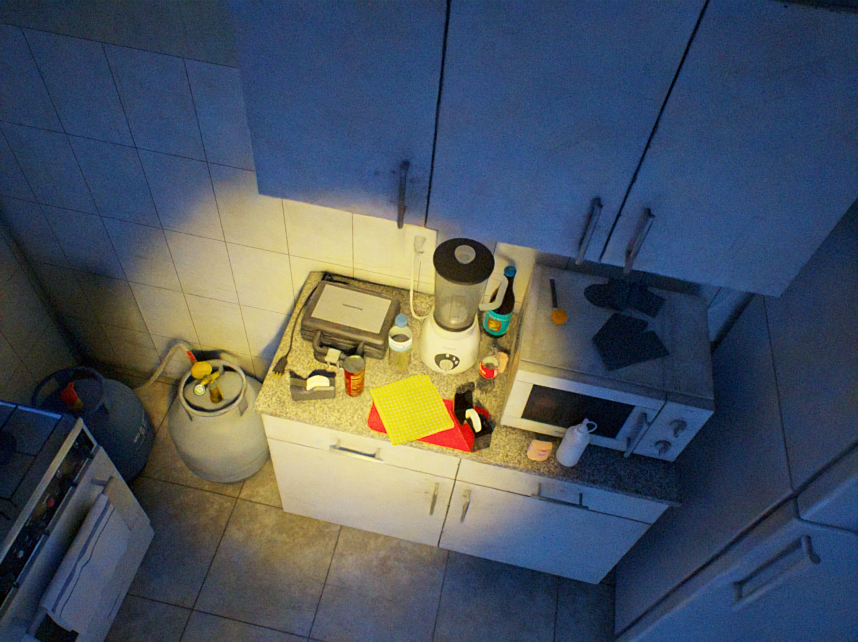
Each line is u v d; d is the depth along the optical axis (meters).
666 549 1.921
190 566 2.306
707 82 1.019
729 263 1.282
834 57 0.954
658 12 0.955
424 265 1.924
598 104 1.083
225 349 2.501
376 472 1.925
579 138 1.139
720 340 1.912
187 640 2.165
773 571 1.466
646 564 2.063
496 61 1.062
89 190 1.971
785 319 1.491
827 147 1.061
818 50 0.952
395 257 1.923
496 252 1.825
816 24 0.926
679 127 1.085
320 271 2.039
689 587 1.707
